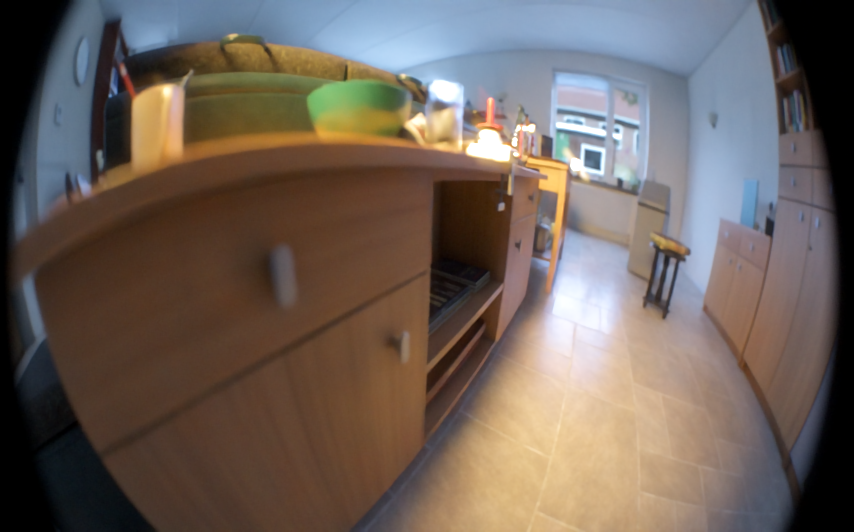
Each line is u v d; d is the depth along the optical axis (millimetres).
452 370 692
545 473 536
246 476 188
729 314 773
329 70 545
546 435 643
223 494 160
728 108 752
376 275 314
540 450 602
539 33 2684
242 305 176
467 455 613
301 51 463
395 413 420
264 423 207
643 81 2203
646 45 1659
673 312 1246
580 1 1633
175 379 124
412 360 430
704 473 299
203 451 145
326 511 306
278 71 437
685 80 1629
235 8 1575
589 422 653
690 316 1172
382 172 284
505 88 3787
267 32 2430
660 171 2452
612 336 1066
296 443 246
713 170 1311
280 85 403
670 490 340
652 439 515
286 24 2413
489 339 927
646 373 791
